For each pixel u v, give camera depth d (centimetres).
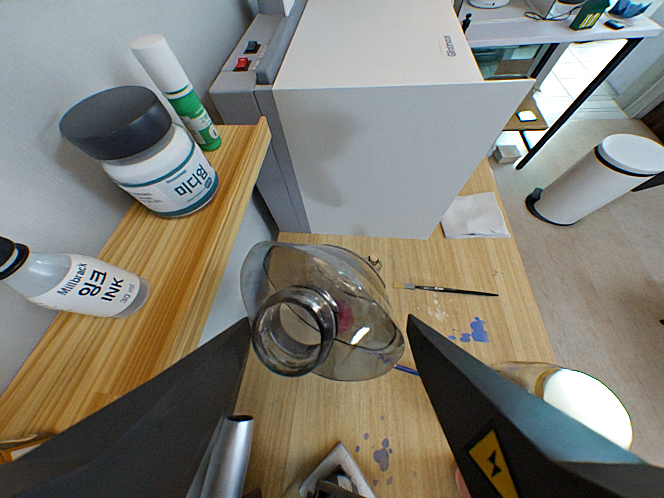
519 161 158.2
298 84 25.3
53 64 15.7
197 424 6.5
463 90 23.4
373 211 43.8
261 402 38.6
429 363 7.5
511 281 45.3
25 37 14.4
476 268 47.2
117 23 19.6
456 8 102.7
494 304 43.4
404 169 33.6
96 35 18.1
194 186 18.3
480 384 5.4
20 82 14.3
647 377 94.7
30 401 13.9
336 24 32.7
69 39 16.5
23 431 13.2
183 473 6.0
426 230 47.9
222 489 20.5
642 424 87.9
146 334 15.4
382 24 31.4
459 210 53.9
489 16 103.9
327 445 35.2
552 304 111.1
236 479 21.3
